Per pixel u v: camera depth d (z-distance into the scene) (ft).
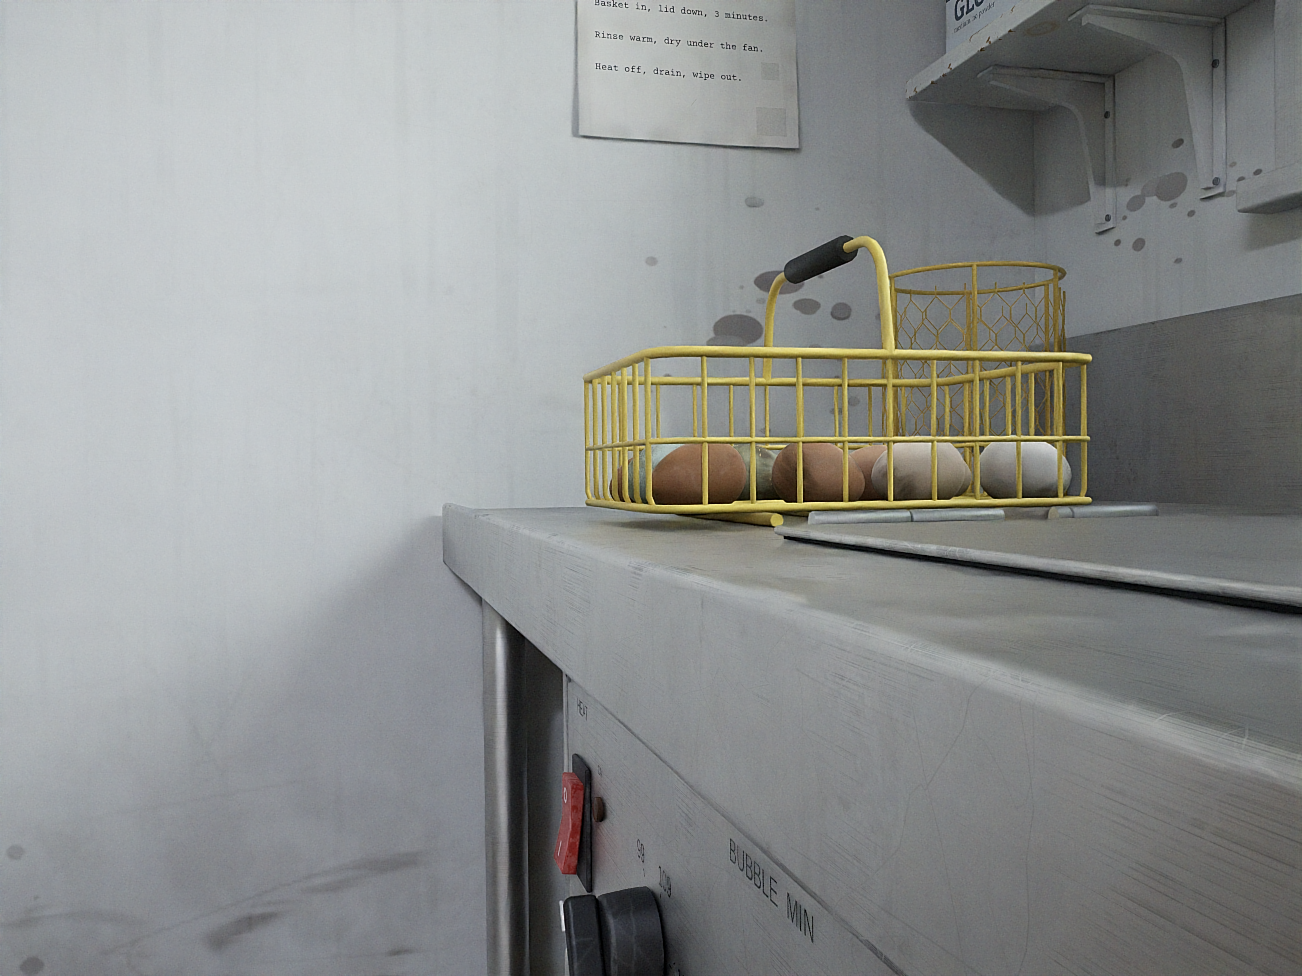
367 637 3.404
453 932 3.478
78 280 3.194
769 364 2.781
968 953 0.523
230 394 3.300
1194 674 0.577
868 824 0.623
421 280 3.436
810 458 2.166
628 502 2.274
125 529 3.231
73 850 3.204
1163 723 0.400
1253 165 3.012
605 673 1.259
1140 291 3.447
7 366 3.150
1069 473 2.325
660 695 1.037
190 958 3.286
